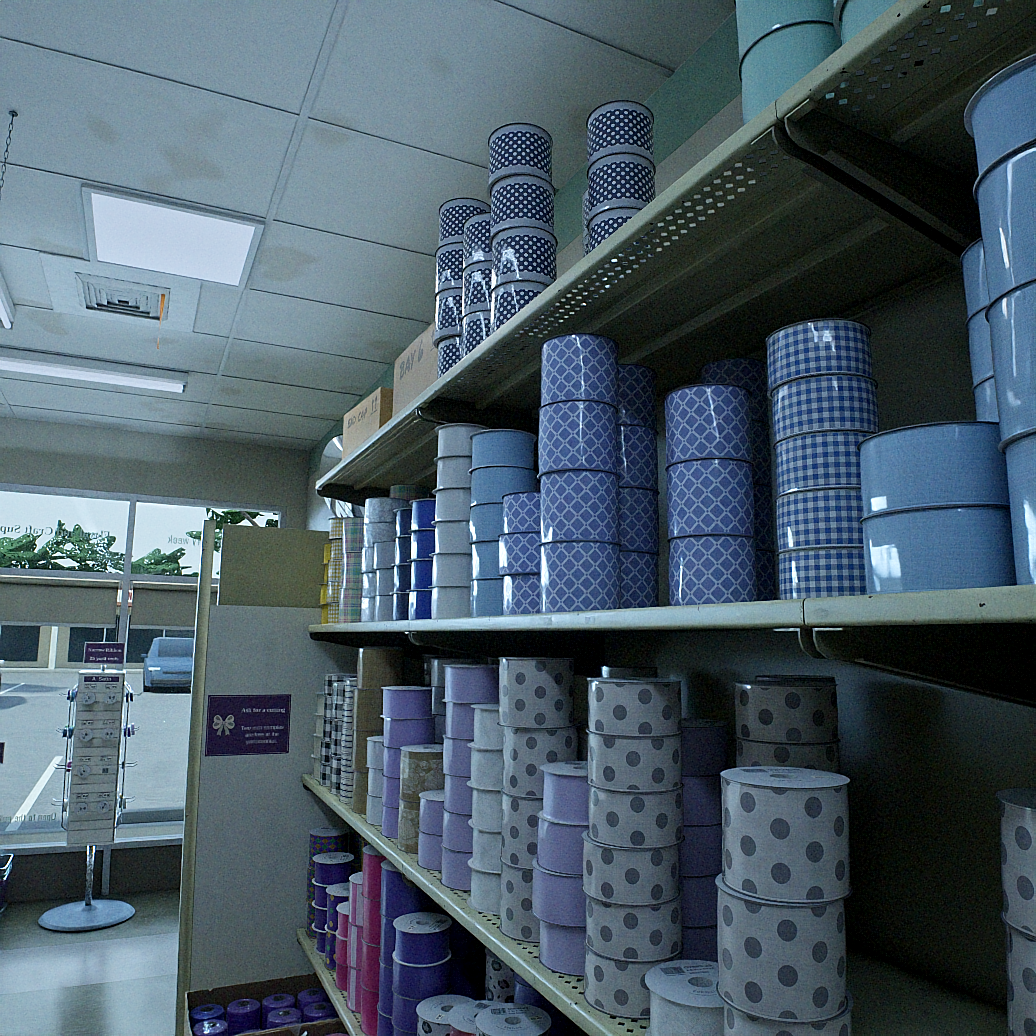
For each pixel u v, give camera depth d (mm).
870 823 1099
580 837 1031
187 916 2301
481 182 2446
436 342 1647
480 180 2435
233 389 4550
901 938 1034
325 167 2368
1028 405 510
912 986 960
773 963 681
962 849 969
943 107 706
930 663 704
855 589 826
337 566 2367
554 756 1167
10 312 3299
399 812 1633
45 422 5249
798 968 675
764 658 1321
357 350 3913
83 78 1957
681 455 1065
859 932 1096
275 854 2436
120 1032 3252
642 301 1150
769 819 707
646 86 1994
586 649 1768
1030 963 593
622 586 1222
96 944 4201
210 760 2391
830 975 681
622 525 1237
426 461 2297
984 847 943
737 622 726
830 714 889
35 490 5171
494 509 1346
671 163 1920
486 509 1352
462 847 1369
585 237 1605
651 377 1299
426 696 1774
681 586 1043
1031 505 511
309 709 2546
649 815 922
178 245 2827
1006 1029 839
